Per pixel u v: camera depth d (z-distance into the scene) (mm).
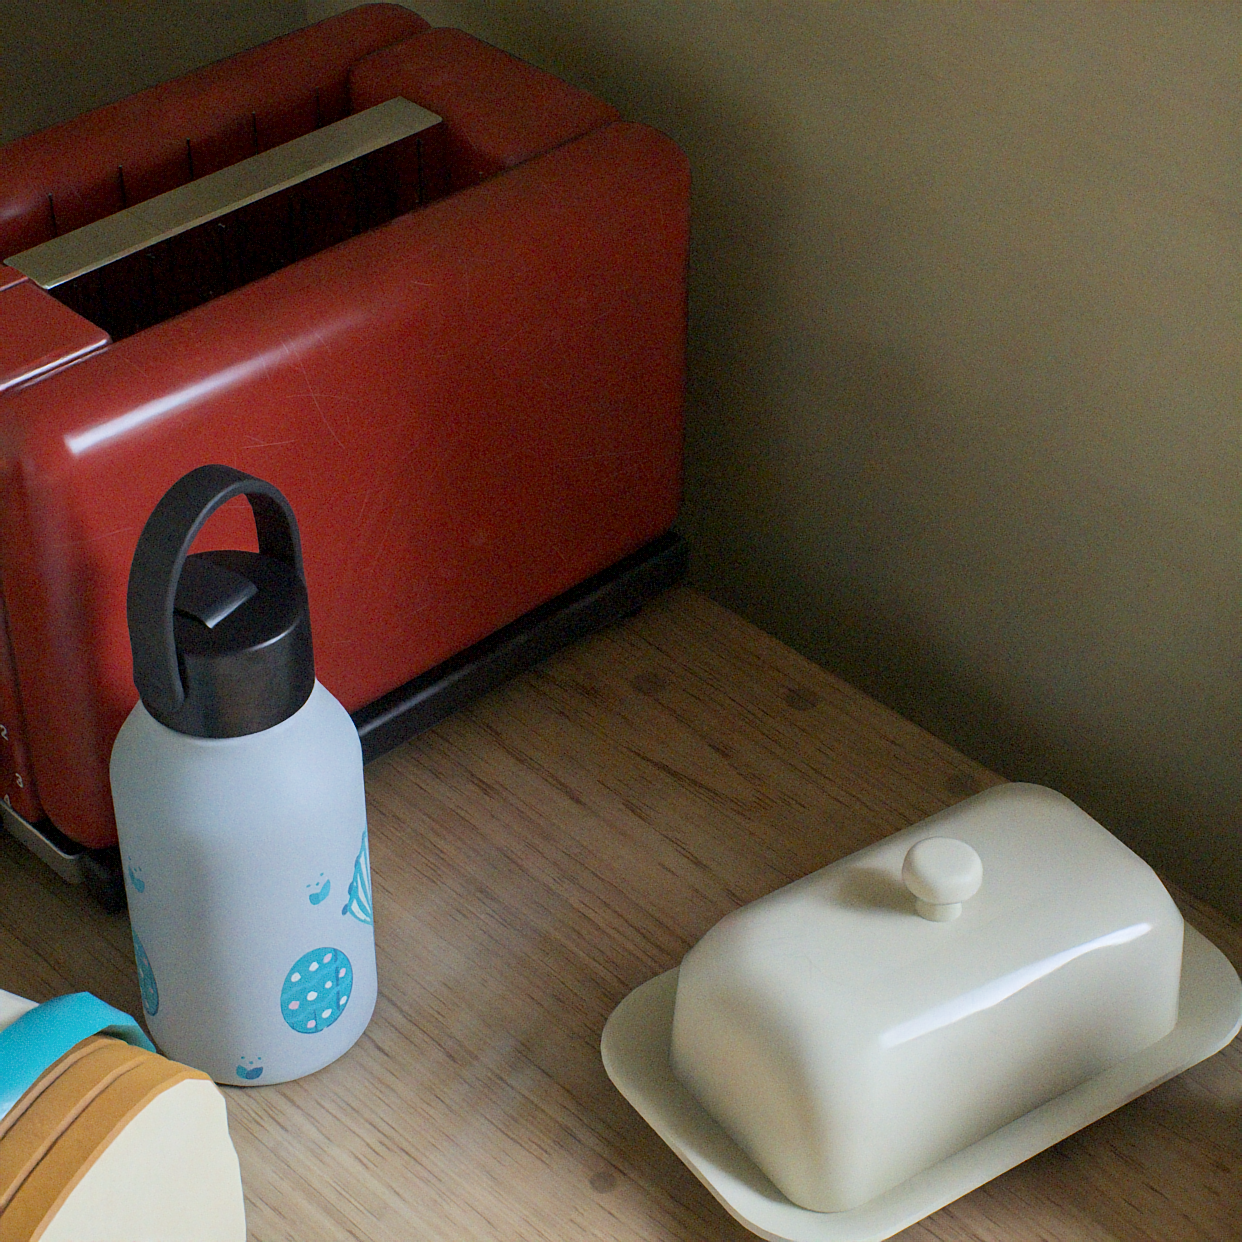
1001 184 892
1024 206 889
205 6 1100
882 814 923
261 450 823
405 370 853
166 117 920
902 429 979
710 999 786
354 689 907
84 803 847
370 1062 832
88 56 1069
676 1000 806
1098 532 929
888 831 917
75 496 778
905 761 945
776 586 1074
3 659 837
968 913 798
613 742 953
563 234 879
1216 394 863
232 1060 813
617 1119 814
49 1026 680
